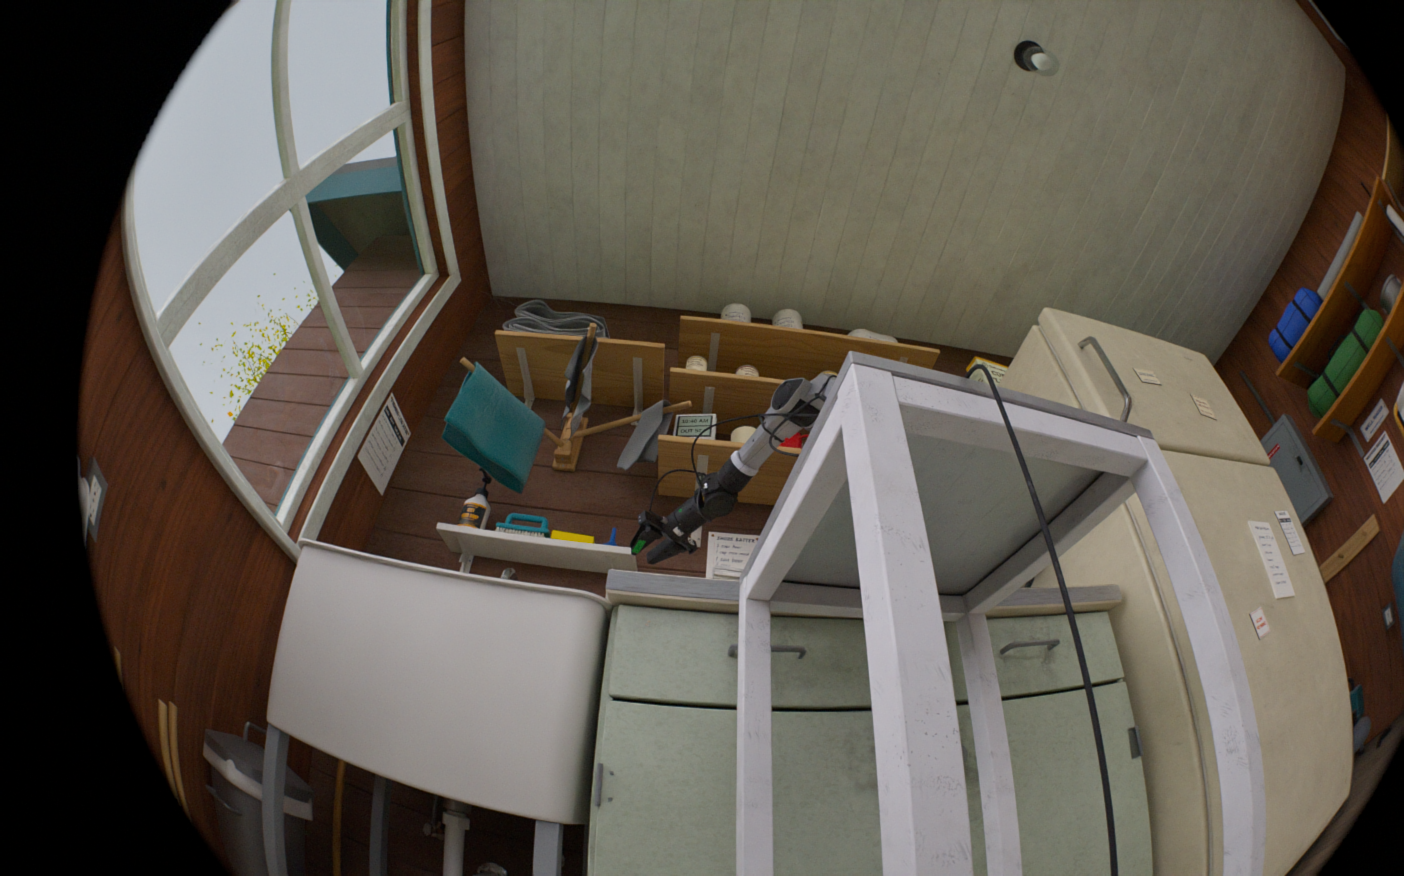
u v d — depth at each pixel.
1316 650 0.642
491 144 1.516
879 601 0.289
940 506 0.562
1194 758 0.571
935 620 0.278
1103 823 0.582
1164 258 1.839
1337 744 0.471
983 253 1.909
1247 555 0.789
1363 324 1.043
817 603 0.682
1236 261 1.782
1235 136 1.321
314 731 0.481
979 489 0.540
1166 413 1.039
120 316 0.260
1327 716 0.528
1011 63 1.330
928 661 0.261
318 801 0.729
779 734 0.654
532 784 0.541
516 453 1.299
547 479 1.500
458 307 1.720
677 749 0.618
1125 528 0.887
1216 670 0.317
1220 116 1.278
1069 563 1.049
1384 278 0.991
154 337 0.371
